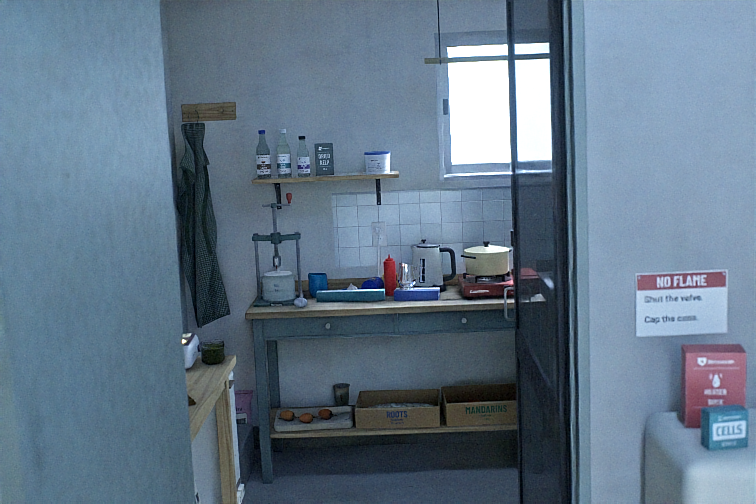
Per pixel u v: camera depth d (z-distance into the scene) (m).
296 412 4.832
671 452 1.985
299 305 4.477
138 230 1.908
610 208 2.159
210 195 4.785
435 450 4.931
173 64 4.803
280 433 4.573
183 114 4.820
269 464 4.575
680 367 2.205
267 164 4.692
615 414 2.223
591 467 2.241
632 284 2.181
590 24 2.105
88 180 1.637
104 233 1.708
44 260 1.438
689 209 2.156
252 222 4.903
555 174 2.275
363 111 4.818
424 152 4.839
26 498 1.339
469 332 4.959
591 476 2.244
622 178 2.149
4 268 1.301
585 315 2.194
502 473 4.585
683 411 2.087
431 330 4.476
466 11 4.742
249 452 4.695
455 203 4.865
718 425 1.920
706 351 2.044
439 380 4.997
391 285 4.679
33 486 1.365
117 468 1.727
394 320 4.473
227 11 4.763
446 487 4.450
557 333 2.340
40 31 1.450
